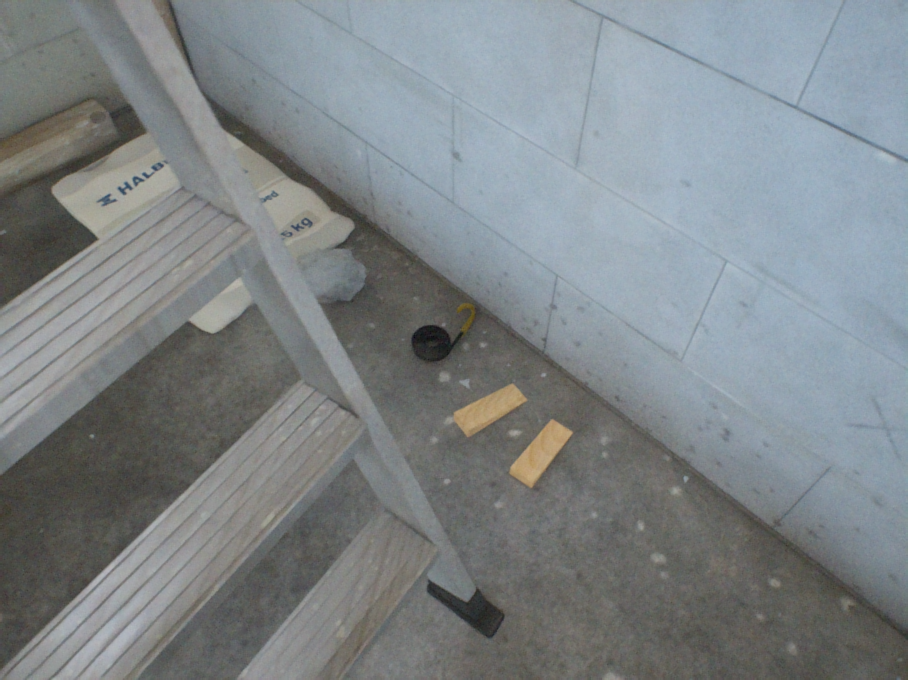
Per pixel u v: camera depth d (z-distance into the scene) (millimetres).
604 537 1029
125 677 532
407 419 1147
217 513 610
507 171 991
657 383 1023
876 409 764
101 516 1051
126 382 1191
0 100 1426
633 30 711
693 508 1055
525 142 928
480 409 1140
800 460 898
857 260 677
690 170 760
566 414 1152
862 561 923
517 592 983
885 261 657
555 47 797
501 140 961
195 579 577
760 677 917
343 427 660
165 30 446
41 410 434
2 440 421
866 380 752
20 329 465
